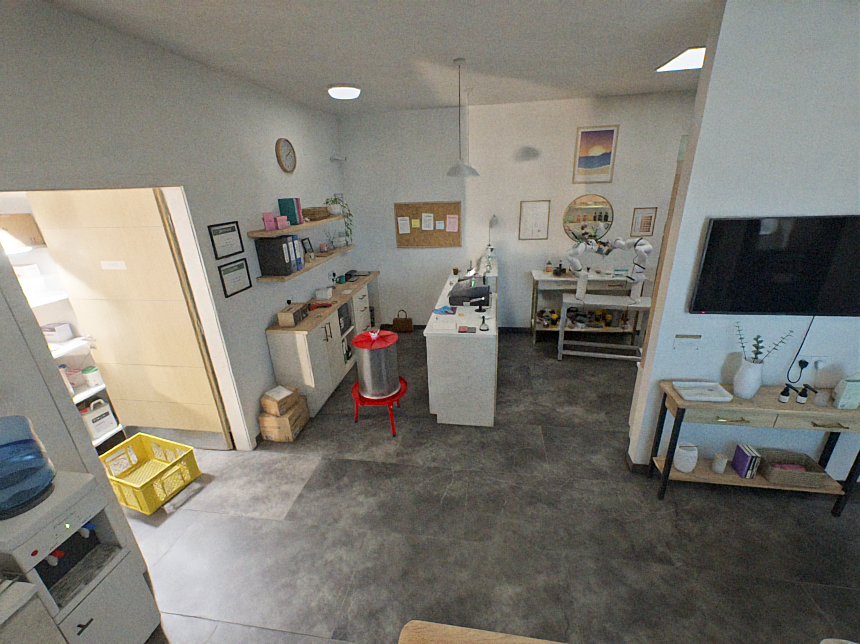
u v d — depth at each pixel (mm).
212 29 1989
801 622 1817
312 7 1780
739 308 2172
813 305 2106
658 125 4153
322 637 1824
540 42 2368
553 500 2530
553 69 2988
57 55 1705
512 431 3225
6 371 1547
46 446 1690
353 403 3724
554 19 2027
